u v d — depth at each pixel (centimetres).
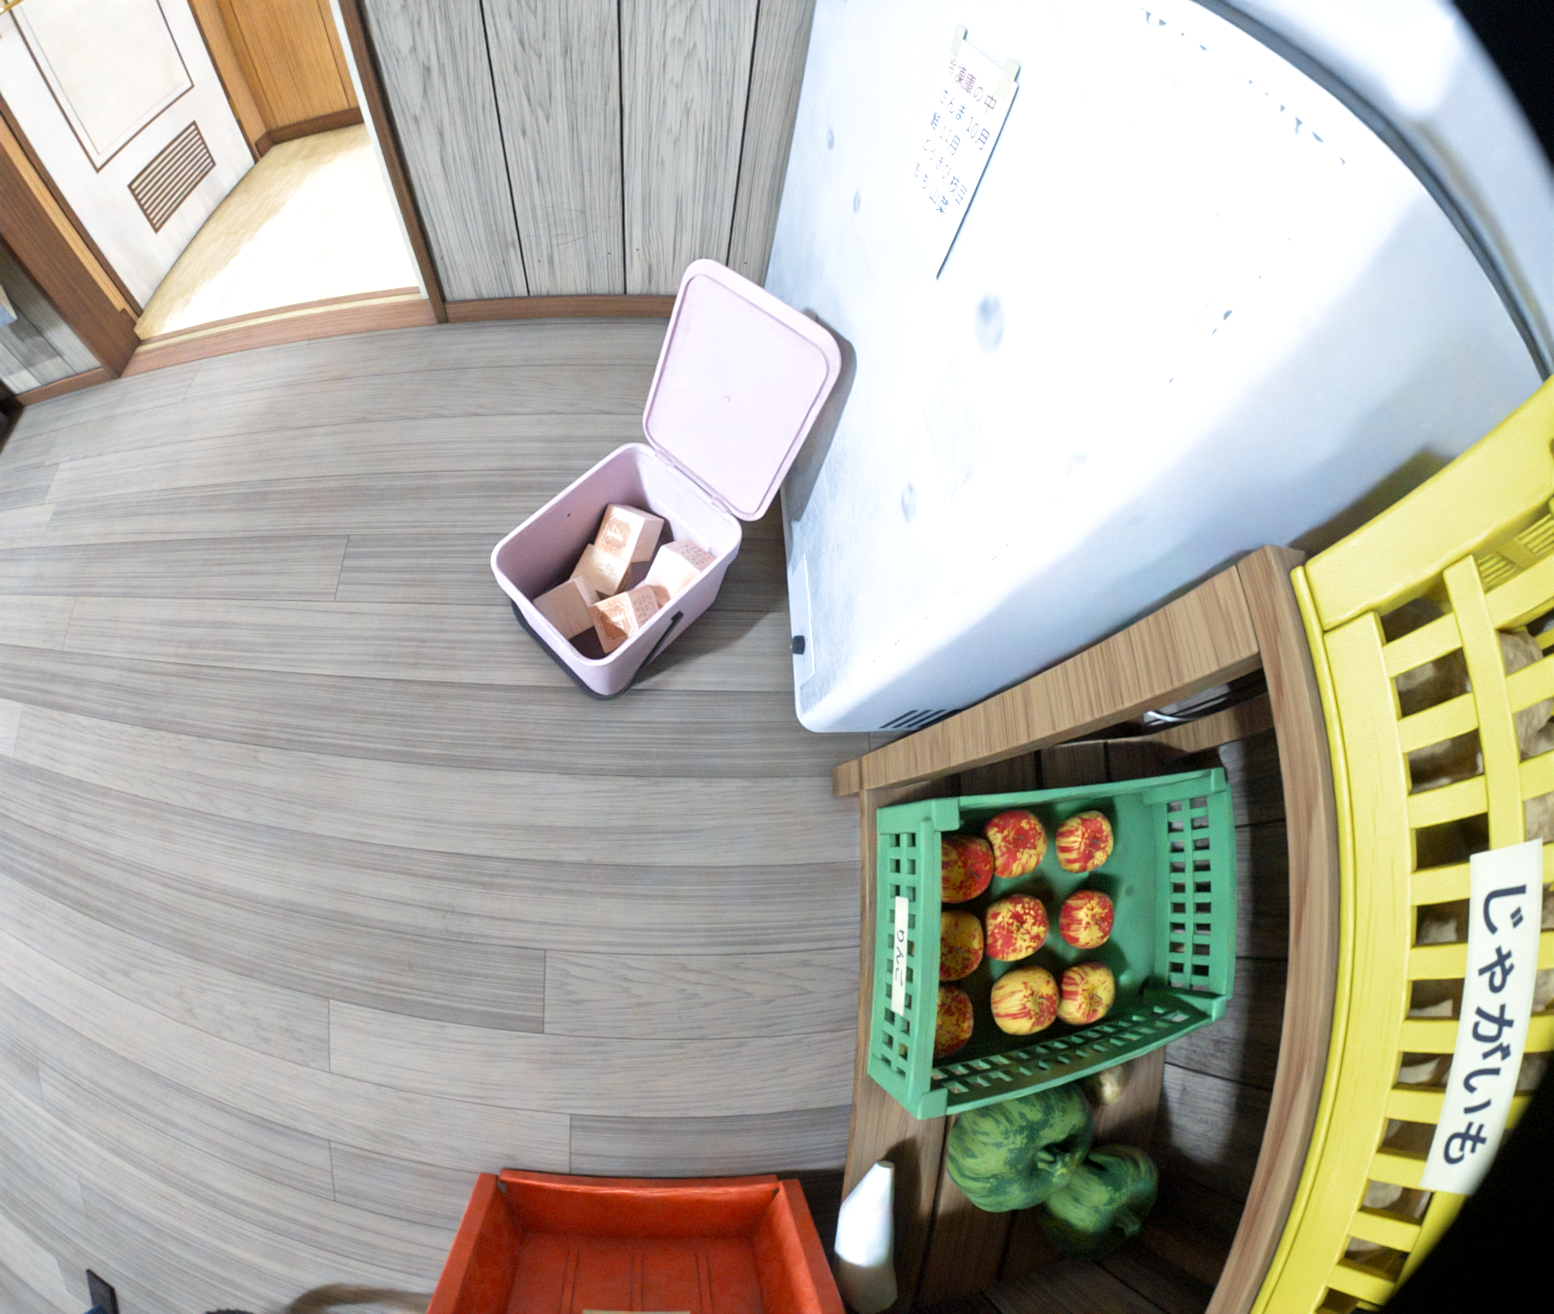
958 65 24.8
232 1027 62.9
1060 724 31.2
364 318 111.8
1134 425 19.0
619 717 81.6
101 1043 58.2
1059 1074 39.7
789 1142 59.0
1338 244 7.3
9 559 92.8
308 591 88.7
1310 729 13.2
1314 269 8.6
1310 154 6.4
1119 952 54.6
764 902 72.2
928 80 29.3
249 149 145.9
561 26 56.2
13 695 80.8
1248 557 17.0
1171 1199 34.9
